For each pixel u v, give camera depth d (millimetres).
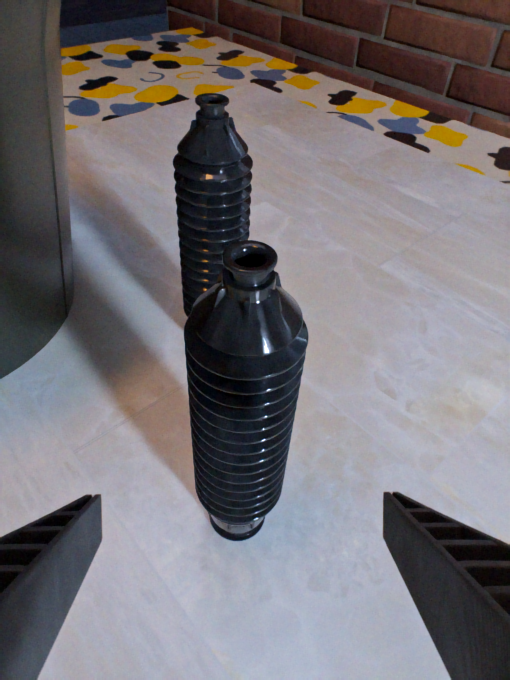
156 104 762
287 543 277
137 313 412
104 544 273
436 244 503
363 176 608
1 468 305
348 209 549
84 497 126
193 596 256
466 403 354
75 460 310
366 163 635
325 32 1014
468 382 369
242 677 232
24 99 258
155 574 263
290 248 490
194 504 292
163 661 235
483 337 405
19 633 82
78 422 331
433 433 334
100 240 488
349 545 278
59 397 346
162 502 292
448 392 361
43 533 105
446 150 673
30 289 330
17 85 249
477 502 299
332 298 435
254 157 637
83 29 4000
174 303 423
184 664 235
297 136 691
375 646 243
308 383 363
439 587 93
